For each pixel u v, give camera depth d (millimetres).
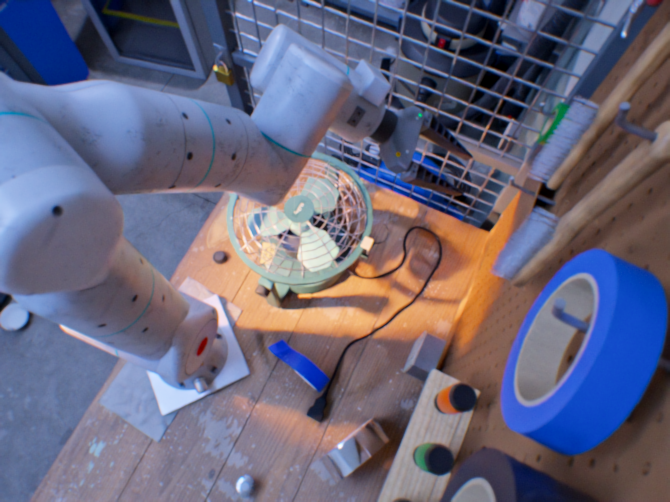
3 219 305
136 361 688
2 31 1623
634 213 375
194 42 2231
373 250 1181
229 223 983
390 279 1156
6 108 350
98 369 1962
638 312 232
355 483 1001
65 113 406
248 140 577
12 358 1977
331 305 1133
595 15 1237
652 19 577
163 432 1034
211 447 1025
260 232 953
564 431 241
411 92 2155
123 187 455
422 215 1214
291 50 634
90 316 456
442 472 462
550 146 504
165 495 993
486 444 476
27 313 1983
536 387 303
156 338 594
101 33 2314
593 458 277
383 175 1749
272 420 1044
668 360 249
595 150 565
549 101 1366
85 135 418
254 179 617
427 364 913
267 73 701
